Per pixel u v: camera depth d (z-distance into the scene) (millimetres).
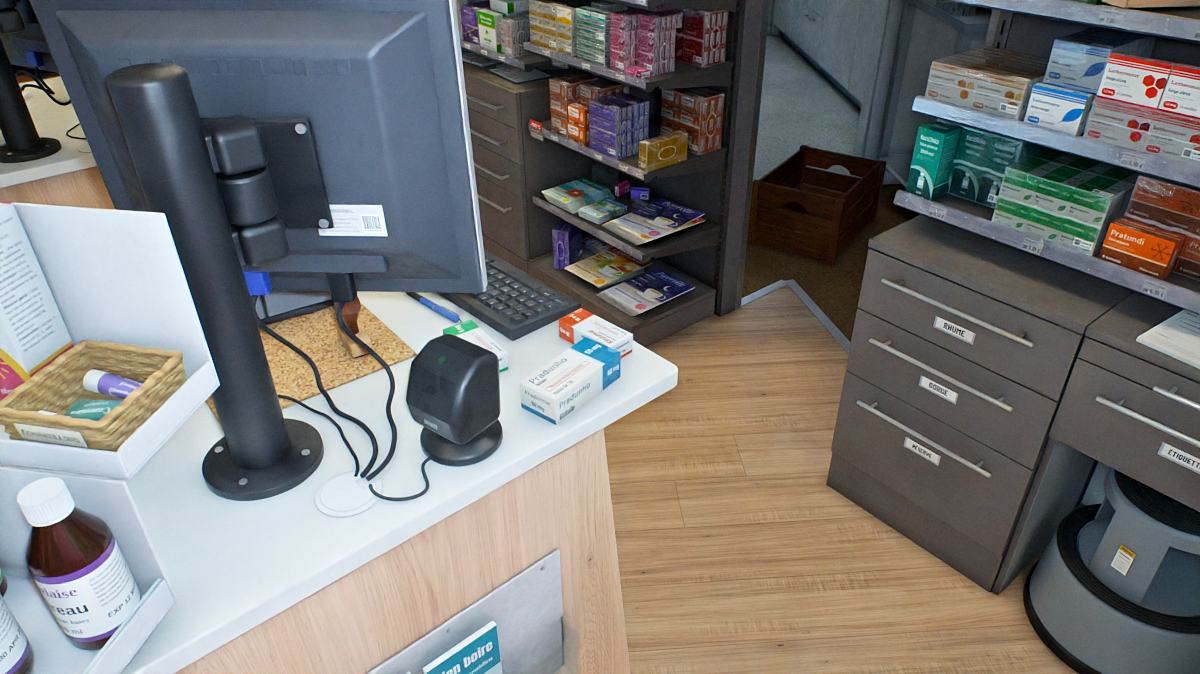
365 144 779
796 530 2181
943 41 3801
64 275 708
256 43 731
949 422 1906
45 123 1865
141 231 669
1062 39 1576
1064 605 1812
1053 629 1849
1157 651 1692
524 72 3048
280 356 1060
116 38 736
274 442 860
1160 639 1677
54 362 701
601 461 1055
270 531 809
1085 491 2151
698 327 3033
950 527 2029
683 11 2488
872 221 3783
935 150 1811
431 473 878
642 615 1955
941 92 1752
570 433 940
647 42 2402
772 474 2364
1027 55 1782
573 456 1010
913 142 4060
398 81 754
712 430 2532
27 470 652
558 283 3068
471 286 915
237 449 850
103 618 654
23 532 697
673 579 2045
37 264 698
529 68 2834
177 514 829
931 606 1972
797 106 5250
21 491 609
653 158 2534
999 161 1783
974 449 1878
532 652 1120
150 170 683
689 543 2145
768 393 2690
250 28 736
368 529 810
